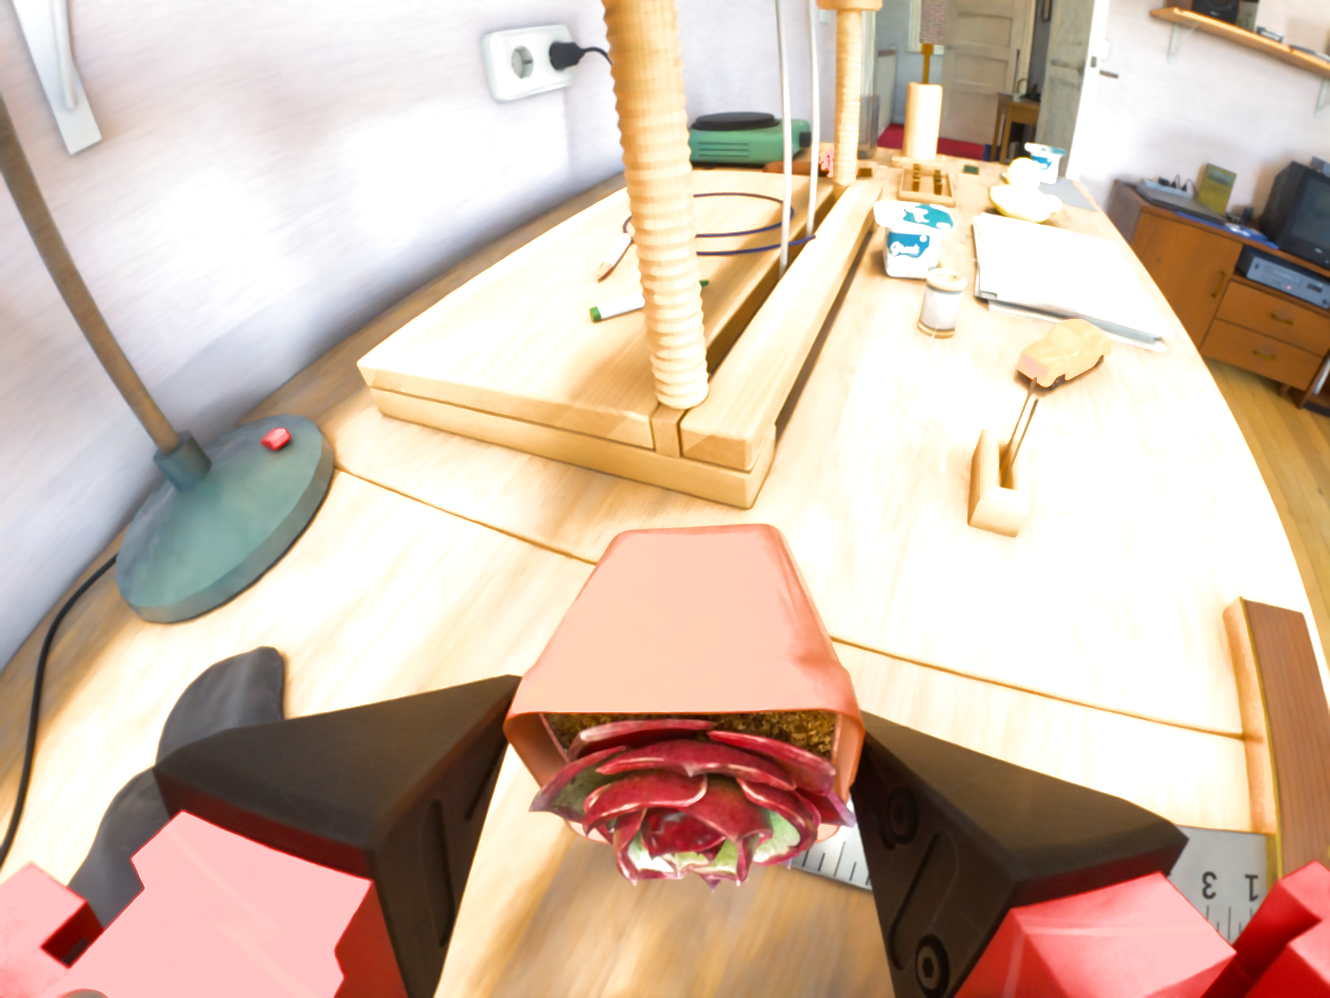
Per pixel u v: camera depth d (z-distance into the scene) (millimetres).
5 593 196
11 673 188
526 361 278
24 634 209
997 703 172
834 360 334
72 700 181
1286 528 1142
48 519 226
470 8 427
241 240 322
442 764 54
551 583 229
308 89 322
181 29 209
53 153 169
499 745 81
